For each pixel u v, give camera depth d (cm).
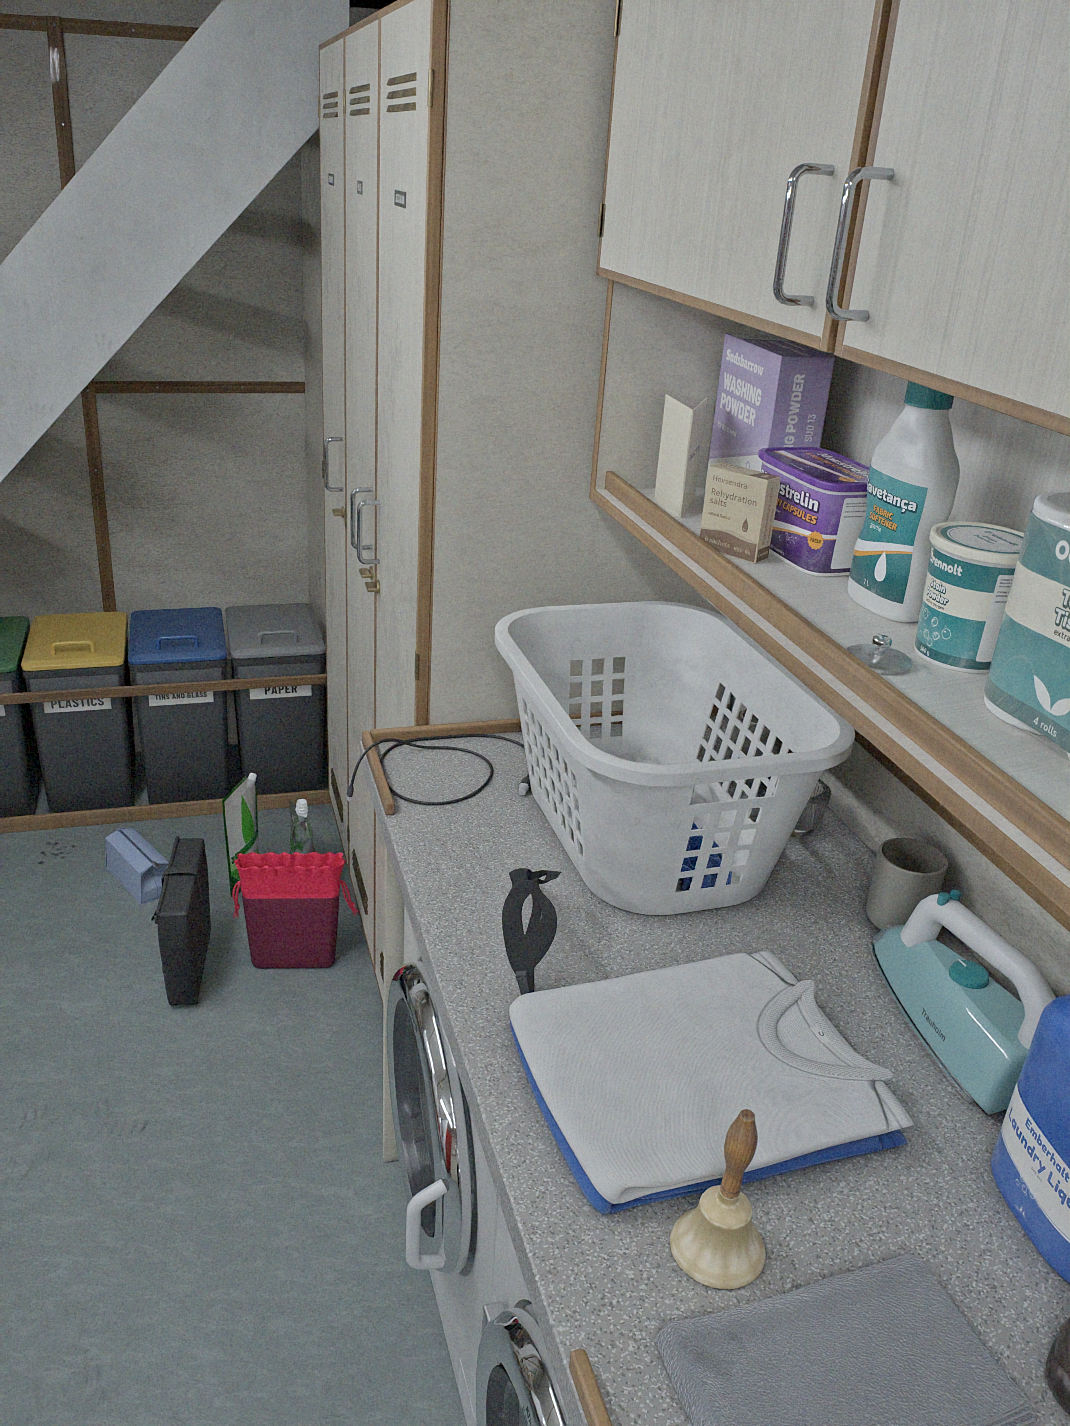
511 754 175.2
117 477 347.9
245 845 286.6
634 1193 98.8
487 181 148.0
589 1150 101.4
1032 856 82.9
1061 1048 94.7
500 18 139.9
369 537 214.9
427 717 181.5
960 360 83.6
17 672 294.5
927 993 121.9
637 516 155.5
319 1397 173.5
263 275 334.3
